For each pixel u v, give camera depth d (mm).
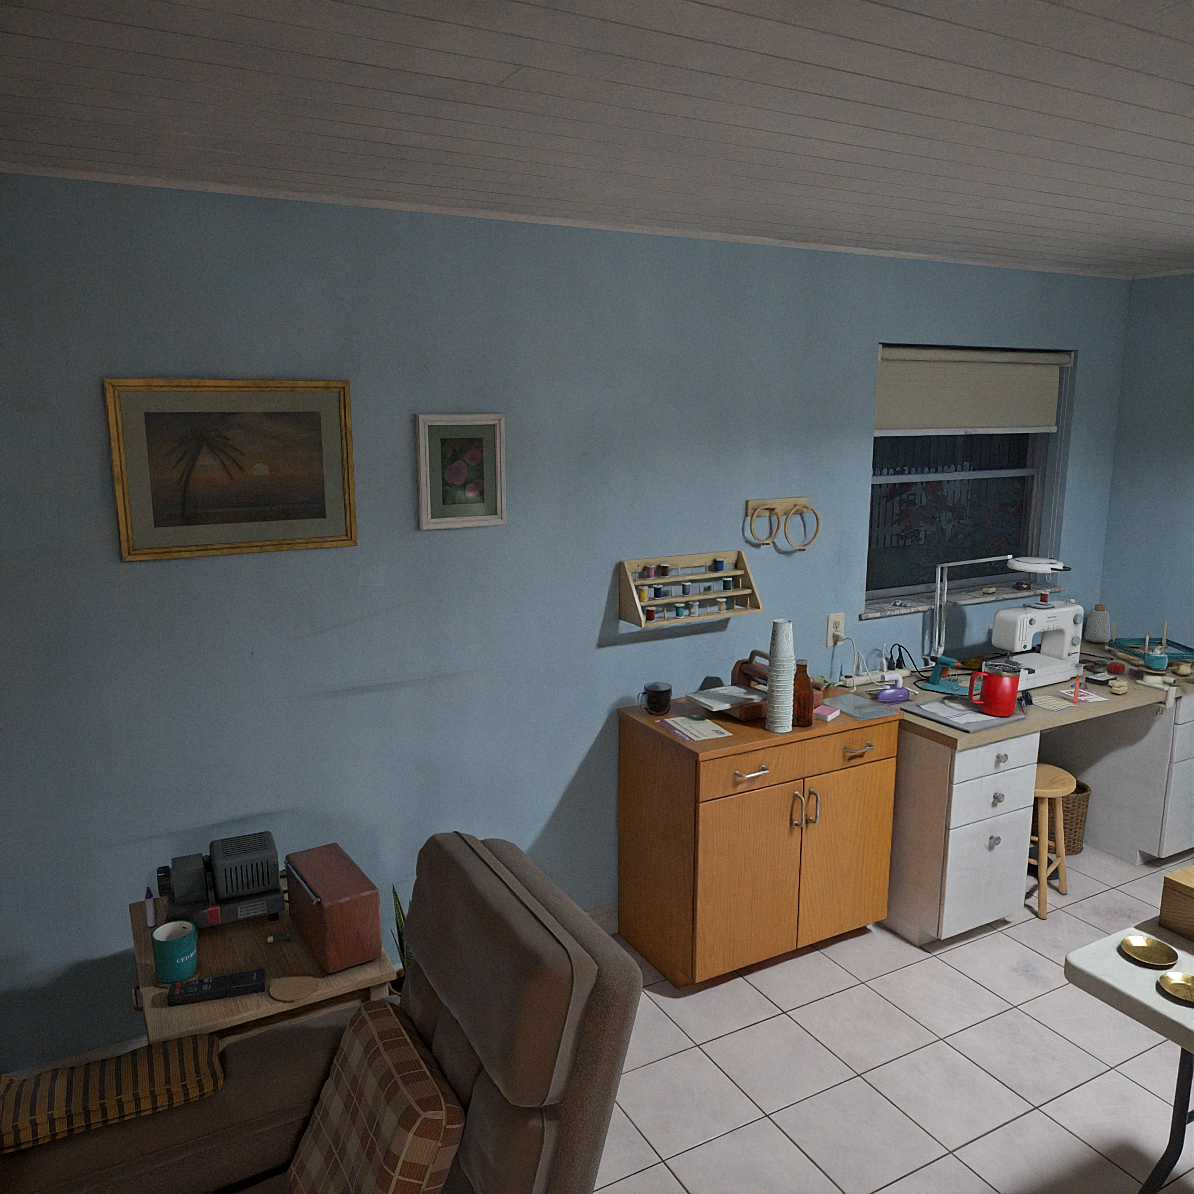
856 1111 2472
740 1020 2836
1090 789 3870
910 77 1575
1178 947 1874
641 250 2927
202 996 1899
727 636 3336
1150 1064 2647
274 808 2675
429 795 2895
